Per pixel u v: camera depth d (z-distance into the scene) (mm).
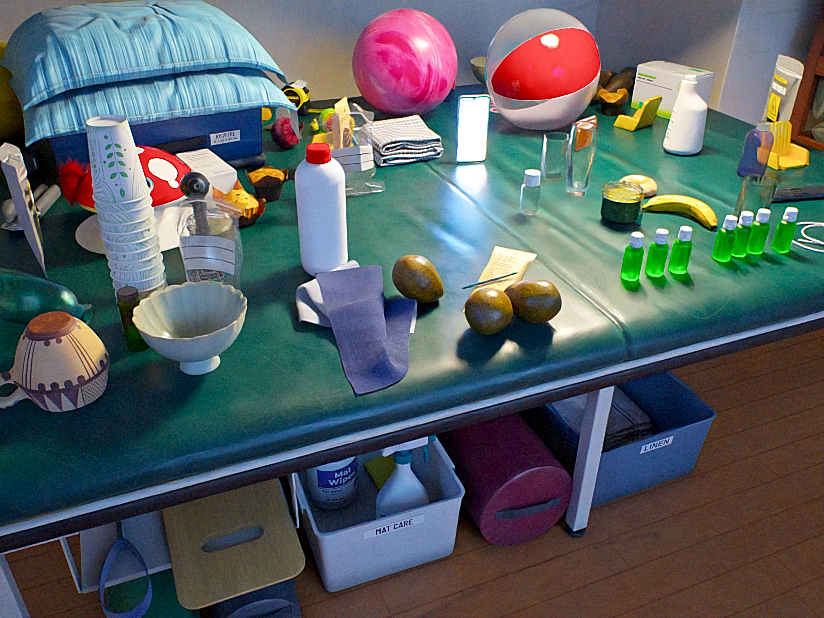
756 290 1296
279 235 1462
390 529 1296
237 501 1280
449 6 2568
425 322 1191
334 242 1278
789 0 2238
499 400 1120
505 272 1254
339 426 1017
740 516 1508
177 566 1162
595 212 1574
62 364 948
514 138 1996
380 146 1756
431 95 2008
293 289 1280
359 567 1324
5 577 1007
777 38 2294
